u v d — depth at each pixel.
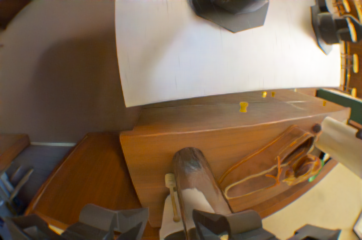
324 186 0.368
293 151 0.289
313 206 0.302
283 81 0.295
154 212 0.304
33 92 0.723
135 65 0.225
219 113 0.367
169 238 0.201
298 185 0.436
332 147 0.278
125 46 0.209
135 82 0.234
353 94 1.092
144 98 0.247
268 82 0.287
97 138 0.903
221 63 0.253
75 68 0.802
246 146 0.281
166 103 0.480
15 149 0.553
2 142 0.458
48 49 0.660
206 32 0.227
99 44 0.794
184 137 0.243
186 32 0.222
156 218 0.316
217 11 0.208
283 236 0.241
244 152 0.286
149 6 0.191
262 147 0.288
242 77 0.271
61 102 0.849
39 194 0.290
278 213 0.340
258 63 0.267
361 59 0.898
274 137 0.294
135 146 0.231
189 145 0.251
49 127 0.876
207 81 0.260
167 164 0.256
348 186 0.275
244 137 0.271
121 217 0.055
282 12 0.231
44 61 0.682
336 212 0.204
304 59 0.288
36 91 0.734
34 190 1.021
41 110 0.804
